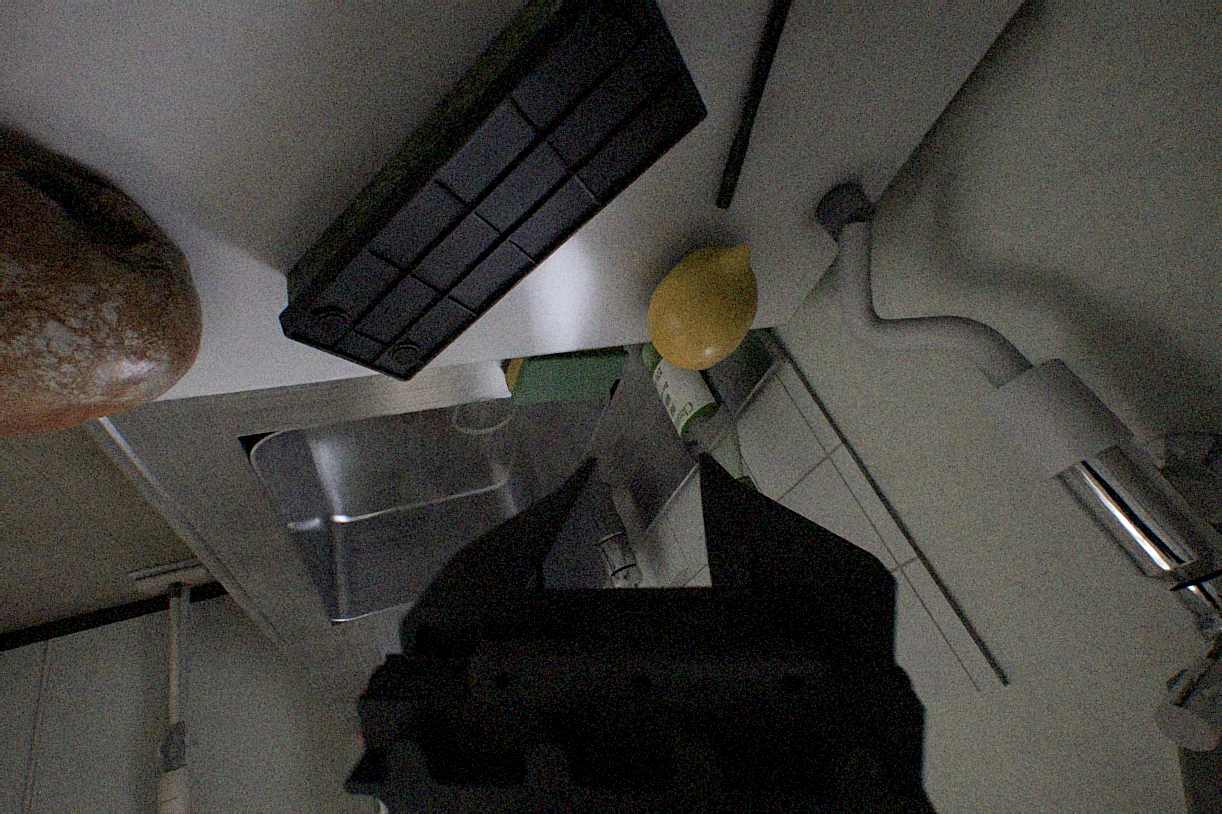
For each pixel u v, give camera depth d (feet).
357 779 0.241
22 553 5.541
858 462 1.431
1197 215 0.812
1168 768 0.939
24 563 5.679
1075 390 0.810
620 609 0.276
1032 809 1.159
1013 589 1.129
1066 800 1.095
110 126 0.556
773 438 1.700
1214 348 0.816
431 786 0.236
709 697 0.233
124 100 0.543
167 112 0.564
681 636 0.250
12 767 5.973
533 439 2.884
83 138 0.556
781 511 0.370
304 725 6.872
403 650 0.290
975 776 1.267
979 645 1.201
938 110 0.990
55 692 6.422
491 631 0.289
